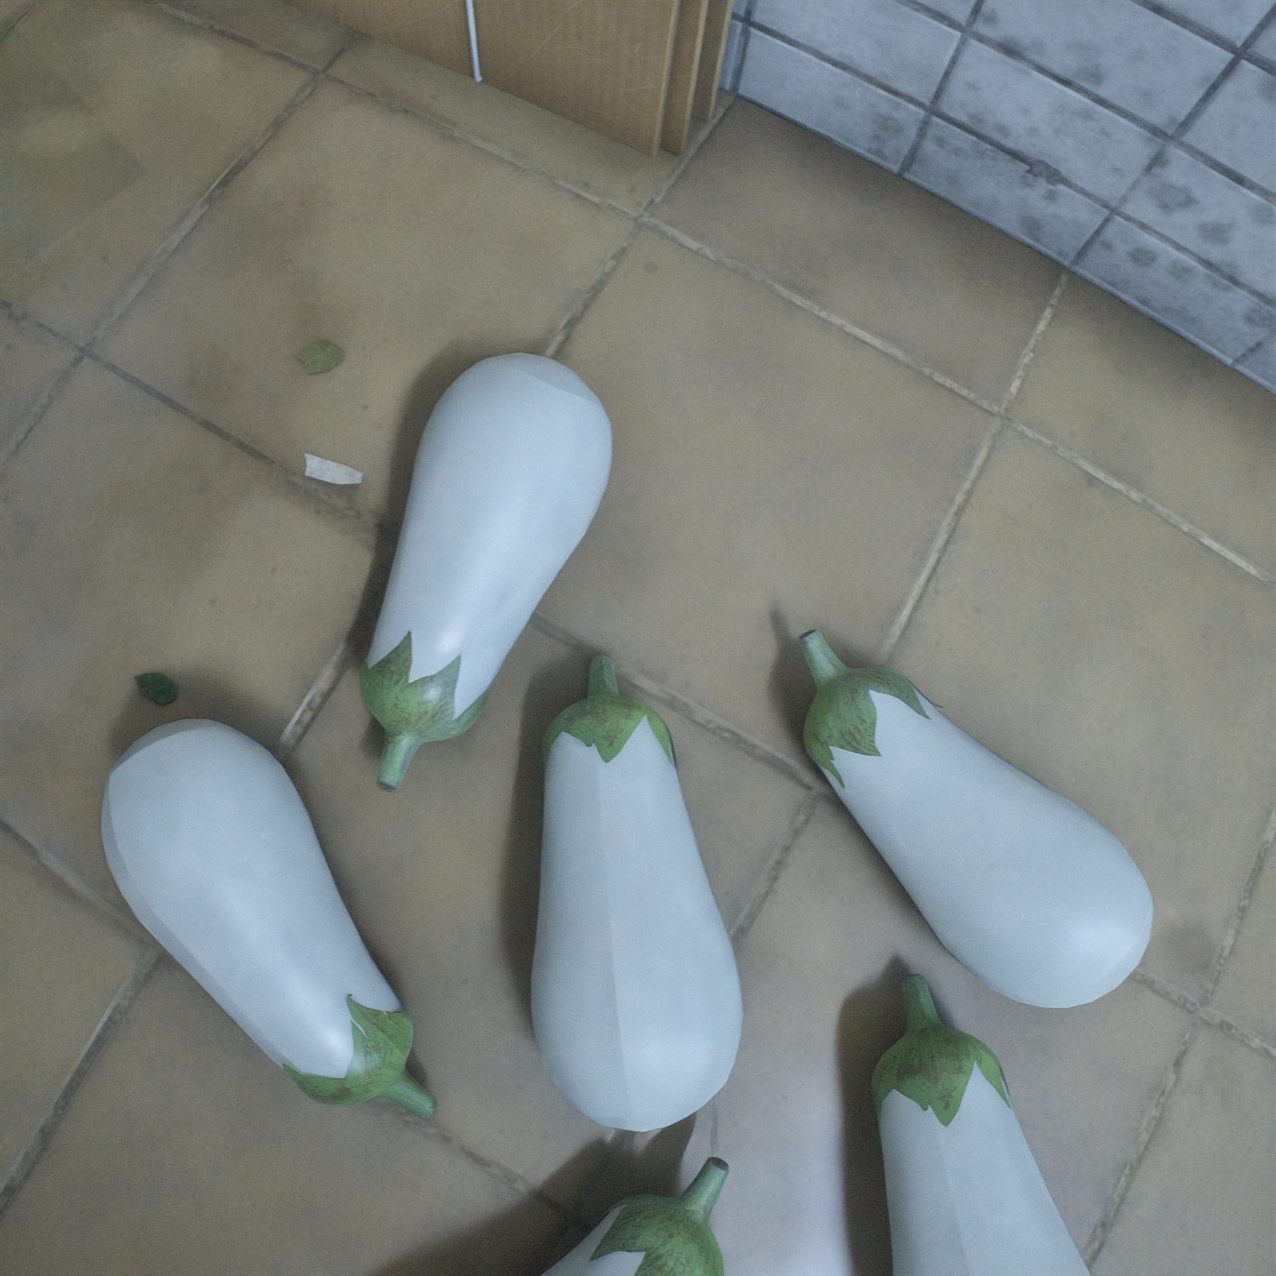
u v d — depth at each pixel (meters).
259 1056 0.367
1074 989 0.315
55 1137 0.356
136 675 0.406
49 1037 0.367
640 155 0.477
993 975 0.330
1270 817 0.394
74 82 0.491
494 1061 0.369
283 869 0.330
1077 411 0.443
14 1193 0.350
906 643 0.413
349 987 0.330
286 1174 0.356
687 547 0.423
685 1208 0.326
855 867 0.389
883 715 0.354
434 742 0.401
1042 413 0.443
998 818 0.330
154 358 0.445
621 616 0.415
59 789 0.393
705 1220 0.326
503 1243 0.350
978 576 0.421
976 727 0.404
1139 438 0.440
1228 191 0.370
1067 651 0.413
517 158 0.476
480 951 0.380
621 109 0.455
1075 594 0.420
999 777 0.342
